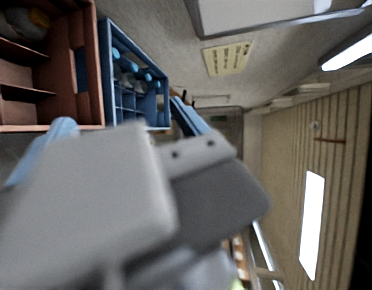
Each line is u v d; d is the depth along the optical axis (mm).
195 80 892
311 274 1564
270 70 752
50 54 312
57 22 295
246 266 2076
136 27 407
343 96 1158
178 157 59
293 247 1982
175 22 394
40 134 368
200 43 499
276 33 448
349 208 1105
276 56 600
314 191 1549
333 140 1212
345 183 1147
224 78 867
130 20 378
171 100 130
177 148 63
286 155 2240
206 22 384
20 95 313
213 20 377
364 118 983
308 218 1651
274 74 810
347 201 1125
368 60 660
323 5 327
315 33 446
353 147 1074
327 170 1353
